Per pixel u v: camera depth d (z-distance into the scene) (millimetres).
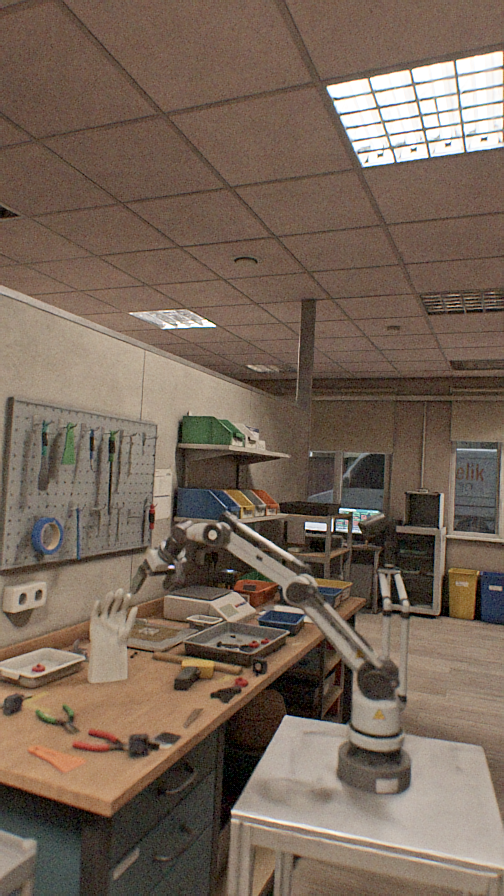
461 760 1421
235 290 4395
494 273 3773
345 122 2272
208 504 2611
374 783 1252
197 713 1502
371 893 2228
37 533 1806
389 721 1288
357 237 3327
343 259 3671
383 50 1874
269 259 3735
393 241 3355
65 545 2003
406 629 1496
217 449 2647
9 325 1771
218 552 3120
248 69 1995
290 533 4166
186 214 3147
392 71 1963
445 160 2490
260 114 2241
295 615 2479
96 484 2145
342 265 3774
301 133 2350
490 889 1032
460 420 7371
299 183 2751
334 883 2272
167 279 4235
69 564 2049
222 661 1952
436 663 5136
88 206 3114
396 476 7637
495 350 5885
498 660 5325
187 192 2898
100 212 3180
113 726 1418
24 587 1801
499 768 3275
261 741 2980
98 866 1142
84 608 2130
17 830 1264
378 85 2083
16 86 2152
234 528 3296
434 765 1388
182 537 1539
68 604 2050
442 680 4698
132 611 1748
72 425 1952
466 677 4803
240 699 1645
